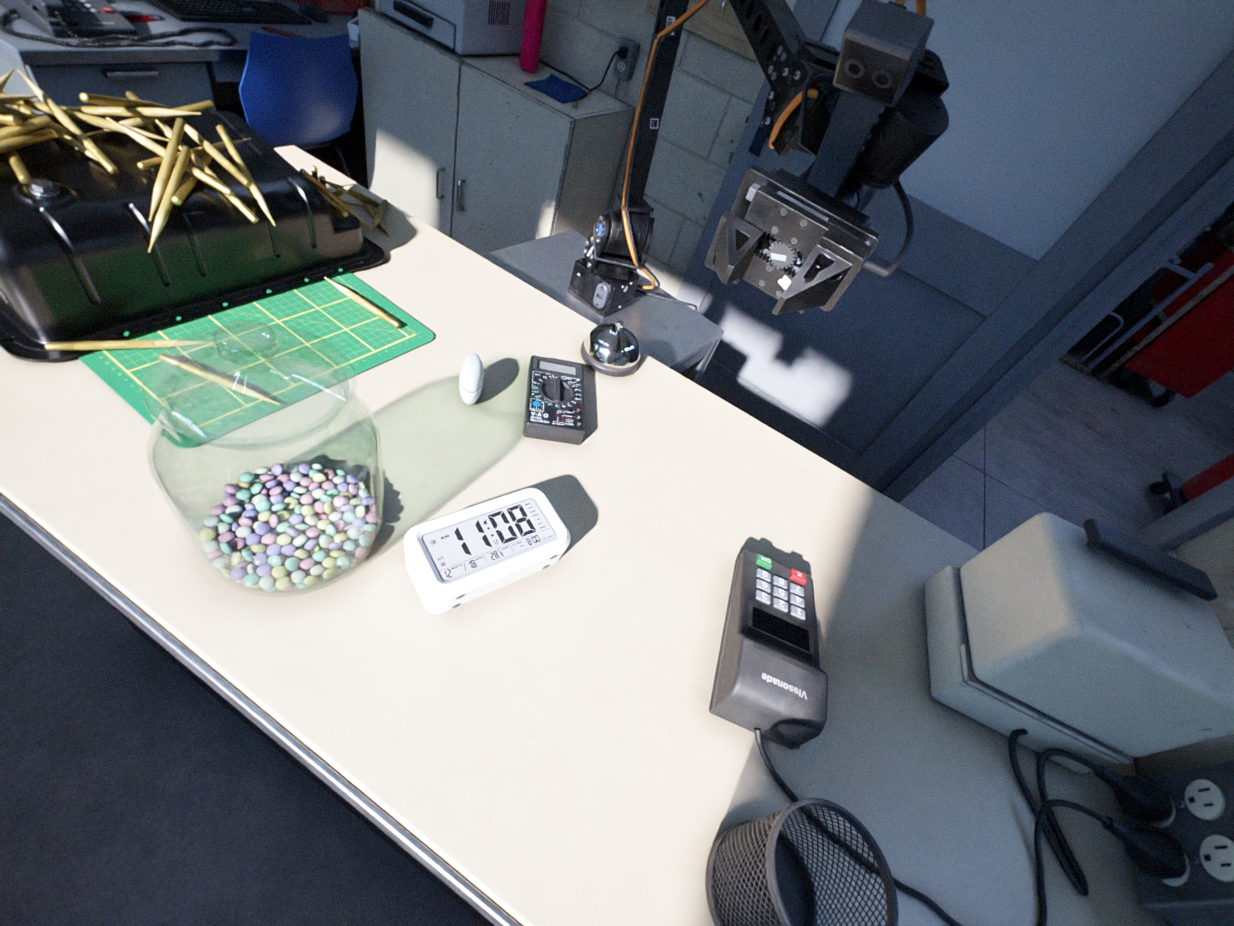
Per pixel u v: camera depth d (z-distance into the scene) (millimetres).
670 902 362
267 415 528
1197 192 1206
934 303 1585
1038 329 1501
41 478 428
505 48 1819
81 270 493
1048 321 1480
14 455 434
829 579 596
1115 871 466
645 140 828
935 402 1707
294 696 379
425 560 426
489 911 334
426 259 786
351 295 670
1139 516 2714
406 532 487
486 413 615
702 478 645
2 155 482
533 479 570
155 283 546
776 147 457
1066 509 2563
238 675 378
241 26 1660
